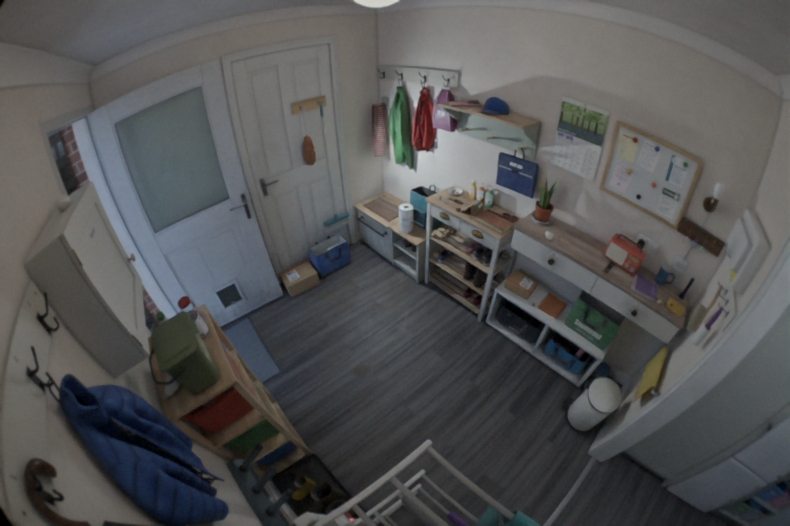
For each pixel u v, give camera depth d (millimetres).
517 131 1727
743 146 708
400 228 2574
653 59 898
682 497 949
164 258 1709
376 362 2148
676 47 763
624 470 1324
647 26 811
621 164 1318
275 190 2310
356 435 1710
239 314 2391
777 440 388
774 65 296
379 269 2917
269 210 2357
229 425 1059
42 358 240
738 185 809
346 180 2758
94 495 186
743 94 588
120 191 1277
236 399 1027
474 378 2033
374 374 2070
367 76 2327
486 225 1954
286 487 1383
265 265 2360
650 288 1306
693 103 847
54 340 322
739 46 417
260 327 2357
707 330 797
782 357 449
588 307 1614
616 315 1658
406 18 1847
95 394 324
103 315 490
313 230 2790
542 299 2031
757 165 673
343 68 2137
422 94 2103
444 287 2627
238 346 2184
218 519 510
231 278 2202
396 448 1648
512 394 1914
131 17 497
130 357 586
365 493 466
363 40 2095
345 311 2520
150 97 1151
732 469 630
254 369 2035
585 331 1713
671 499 1014
